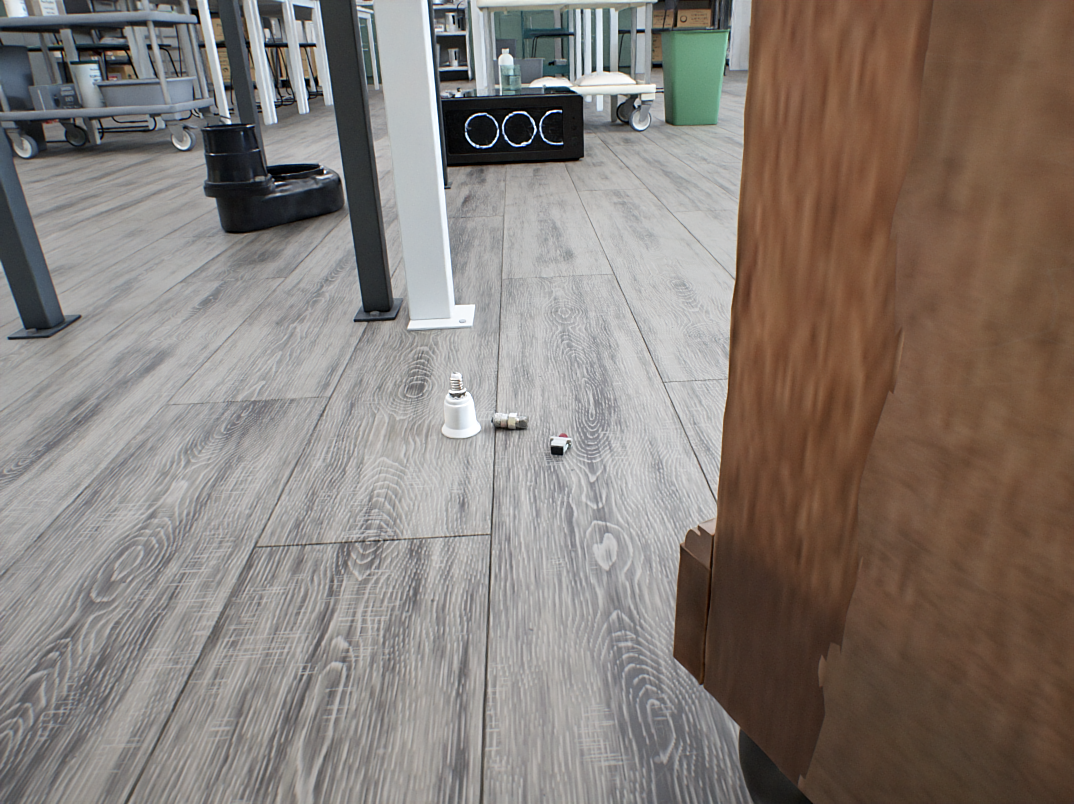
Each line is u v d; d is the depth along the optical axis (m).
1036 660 0.185
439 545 0.581
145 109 3.011
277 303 1.156
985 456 0.185
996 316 0.174
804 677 0.269
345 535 0.596
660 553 0.564
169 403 0.834
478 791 0.386
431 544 0.583
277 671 0.466
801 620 0.264
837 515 0.236
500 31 8.596
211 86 9.198
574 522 0.604
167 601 0.528
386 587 0.537
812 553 0.250
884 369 0.207
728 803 0.375
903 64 0.180
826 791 0.273
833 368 0.223
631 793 0.382
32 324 1.061
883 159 0.191
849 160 0.201
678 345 0.946
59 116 3.001
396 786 0.390
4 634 0.501
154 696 0.449
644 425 0.752
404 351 0.956
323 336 1.015
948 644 0.209
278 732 0.423
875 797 0.250
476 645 0.482
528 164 2.415
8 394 0.870
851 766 0.257
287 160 2.720
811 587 0.255
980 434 0.185
